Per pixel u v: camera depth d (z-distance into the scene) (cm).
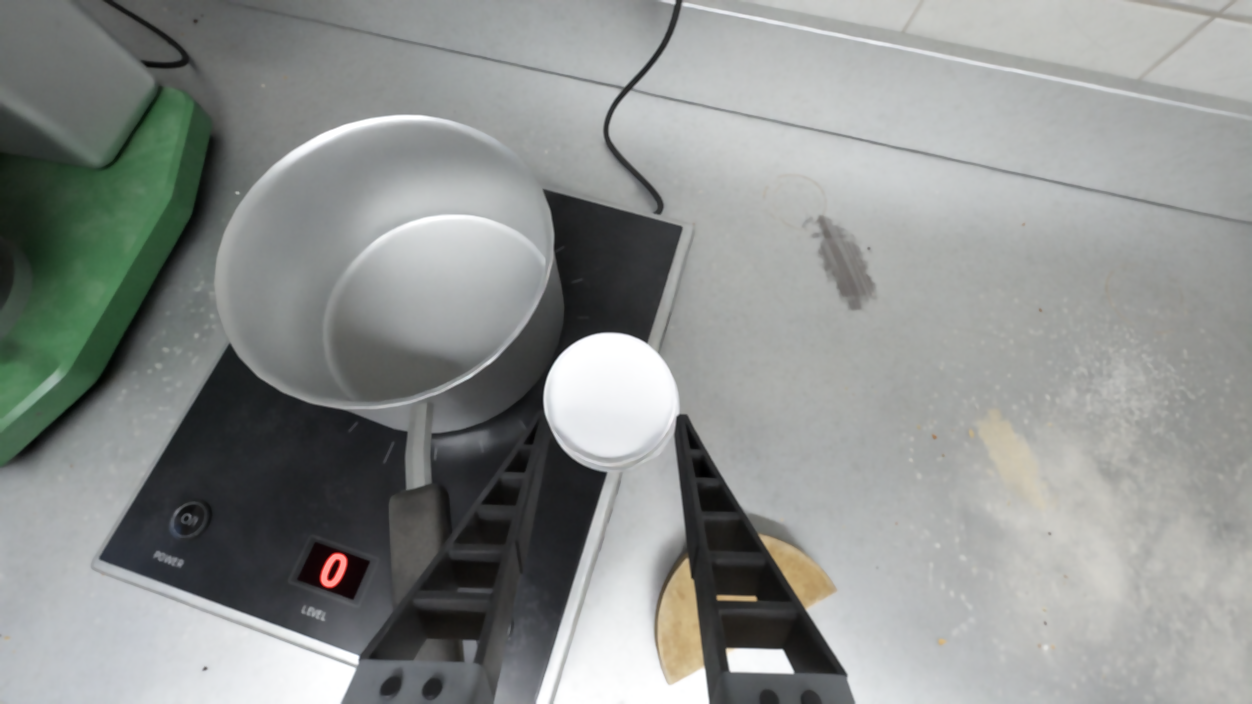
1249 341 42.5
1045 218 46.4
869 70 42.4
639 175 46.7
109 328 38.9
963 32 39.6
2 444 35.7
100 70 39.4
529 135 49.1
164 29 53.3
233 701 33.2
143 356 41.1
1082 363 41.7
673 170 47.8
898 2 38.9
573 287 36.1
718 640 11.8
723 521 15.4
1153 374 41.4
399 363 33.5
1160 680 34.1
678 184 47.3
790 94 46.6
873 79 43.0
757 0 41.5
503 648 13.3
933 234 45.7
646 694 33.5
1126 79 39.0
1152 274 44.6
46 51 35.9
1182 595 35.9
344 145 28.8
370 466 31.8
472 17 48.0
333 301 34.8
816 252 45.0
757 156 48.5
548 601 29.3
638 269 36.7
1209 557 36.7
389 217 35.5
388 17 50.7
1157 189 45.6
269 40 52.9
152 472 31.5
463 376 23.6
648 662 34.1
